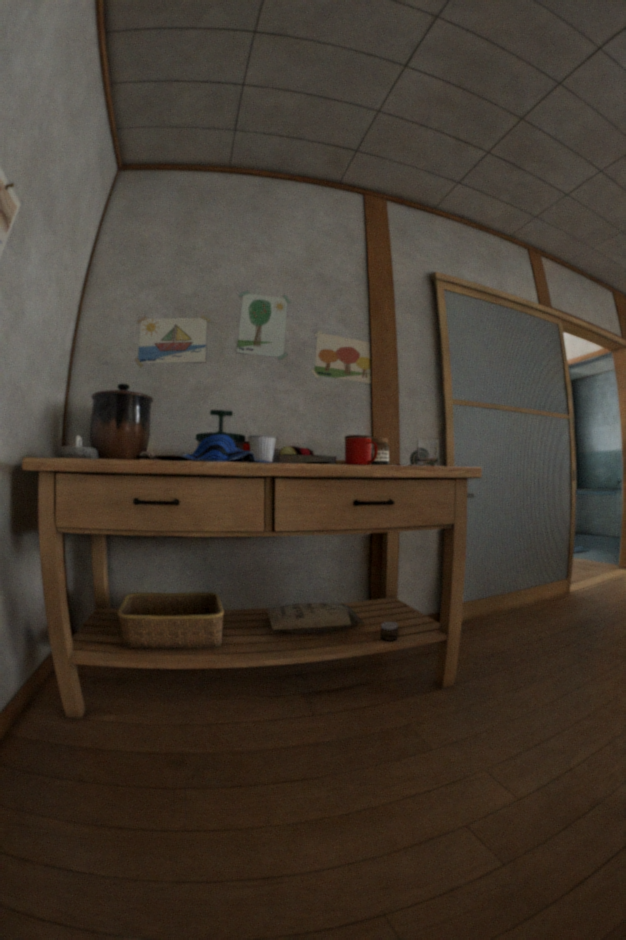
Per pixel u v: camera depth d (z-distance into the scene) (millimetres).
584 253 2235
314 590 1755
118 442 1227
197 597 1366
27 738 707
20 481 1076
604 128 1060
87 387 1523
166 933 247
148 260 1616
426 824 577
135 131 1336
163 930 253
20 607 996
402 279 1982
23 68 439
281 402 1762
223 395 1691
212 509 1055
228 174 1743
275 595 1704
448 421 1955
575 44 645
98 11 548
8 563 954
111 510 976
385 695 1220
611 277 2456
